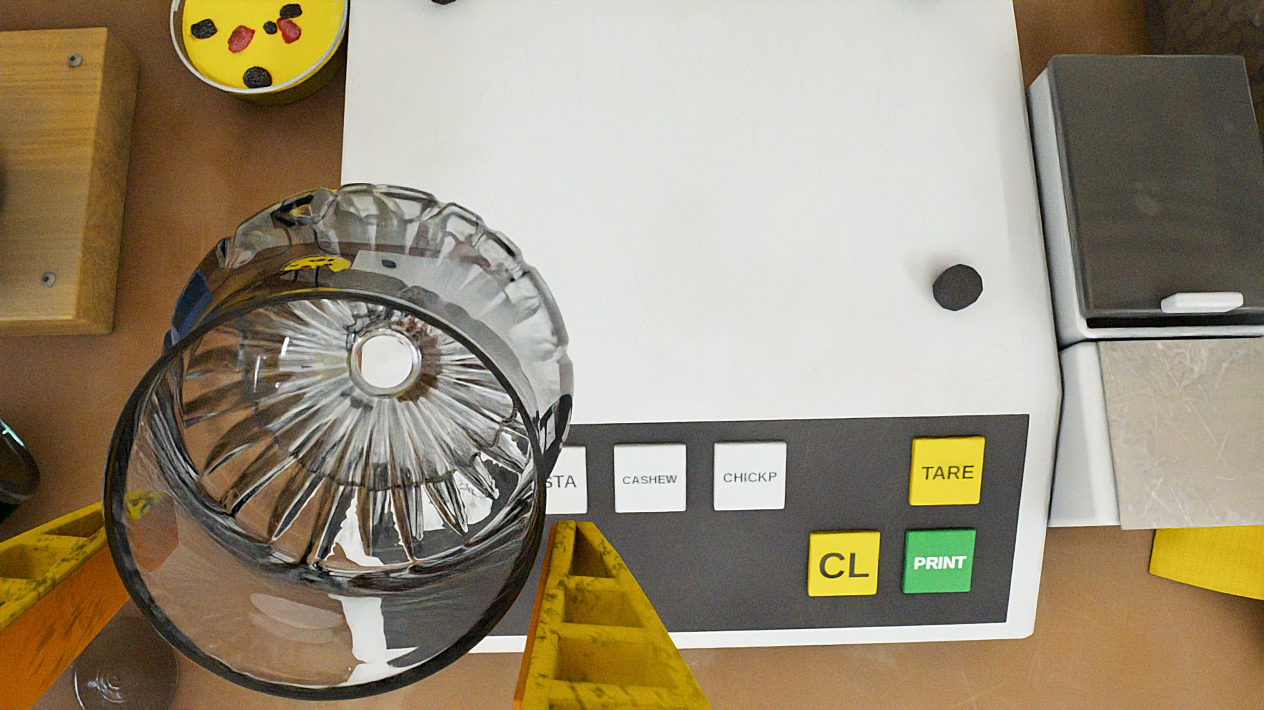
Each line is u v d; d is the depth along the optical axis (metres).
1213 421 0.344
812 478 0.369
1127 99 0.402
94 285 0.437
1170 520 0.336
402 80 0.389
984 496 0.372
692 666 0.422
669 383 0.362
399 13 0.395
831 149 0.382
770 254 0.373
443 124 0.385
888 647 0.423
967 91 0.388
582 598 0.108
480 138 0.383
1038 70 0.483
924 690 0.419
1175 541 0.430
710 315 0.368
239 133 0.476
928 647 0.423
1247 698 0.418
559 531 0.122
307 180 0.470
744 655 0.423
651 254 0.373
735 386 0.362
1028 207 0.377
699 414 0.362
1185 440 0.343
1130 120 0.423
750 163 0.381
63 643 0.101
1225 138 0.378
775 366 0.364
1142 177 0.427
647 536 0.376
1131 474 0.340
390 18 0.395
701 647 0.393
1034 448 0.368
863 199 0.378
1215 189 0.386
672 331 0.367
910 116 0.385
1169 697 0.418
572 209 0.377
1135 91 0.394
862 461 0.368
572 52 0.391
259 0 0.463
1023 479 0.371
